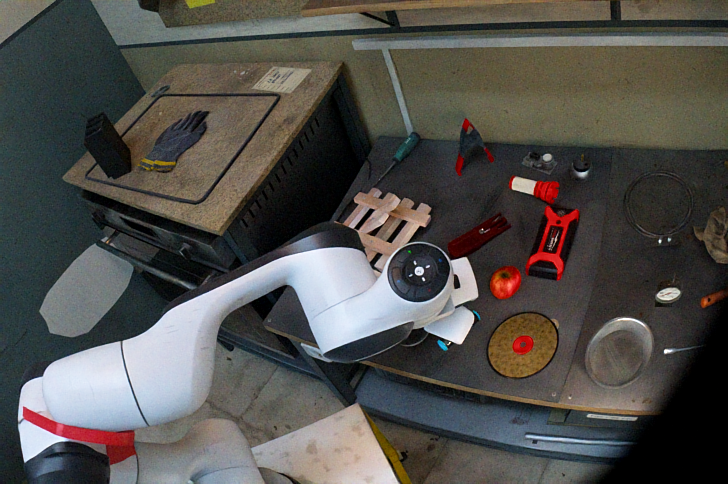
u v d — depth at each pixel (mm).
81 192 1463
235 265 1104
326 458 838
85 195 1439
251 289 539
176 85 1659
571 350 635
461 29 1059
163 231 1168
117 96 2003
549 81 980
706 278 531
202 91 1541
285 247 567
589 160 914
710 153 719
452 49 1107
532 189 960
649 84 796
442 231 1041
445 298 473
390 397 1286
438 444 1216
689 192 699
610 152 932
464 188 1110
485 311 816
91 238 1902
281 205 1247
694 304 514
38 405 466
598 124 946
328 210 1406
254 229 1174
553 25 898
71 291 1819
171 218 1108
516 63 1014
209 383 465
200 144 1298
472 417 1083
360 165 1583
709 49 643
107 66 1968
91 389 424
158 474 519
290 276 560
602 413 533
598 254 759
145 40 1854
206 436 644
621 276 684
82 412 413
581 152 987
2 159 1640
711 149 730
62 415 413
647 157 848
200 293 528
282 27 1402
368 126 1448
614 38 794
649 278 634
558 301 737
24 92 1708
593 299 689
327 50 1357
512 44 975
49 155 1780
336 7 973
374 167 1327
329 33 1314
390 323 475
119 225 1379
